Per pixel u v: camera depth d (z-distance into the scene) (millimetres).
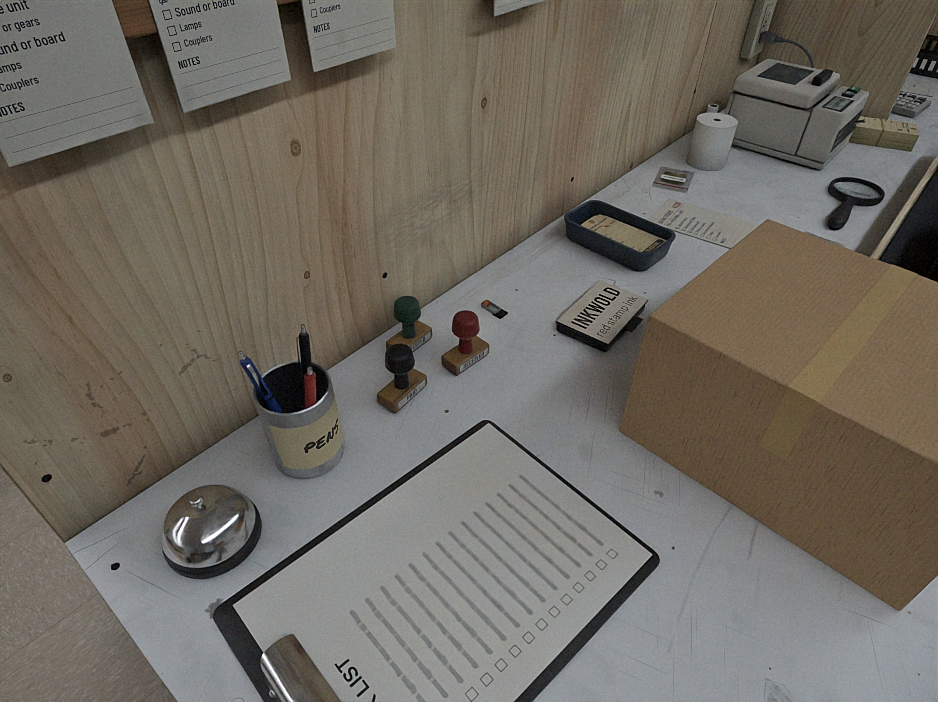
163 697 1299
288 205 581
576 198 1011
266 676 464
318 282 655
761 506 564
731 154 1167
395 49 593
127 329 514
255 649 486
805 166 1130
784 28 1291
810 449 497
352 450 638
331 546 551
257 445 642
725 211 1007
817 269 603
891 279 590
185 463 628
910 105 1689
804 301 564
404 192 693
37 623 1415
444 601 514
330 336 708
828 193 1053
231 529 527
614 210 943
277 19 468
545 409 681
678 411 580
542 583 526
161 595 522
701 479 602
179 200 497
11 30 352
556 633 494
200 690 467
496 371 726
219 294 567
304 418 555
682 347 539
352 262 681
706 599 520
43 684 1318
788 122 1103
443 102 676
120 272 487
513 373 723
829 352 512
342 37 517
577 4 779
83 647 1375
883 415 461
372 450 638
